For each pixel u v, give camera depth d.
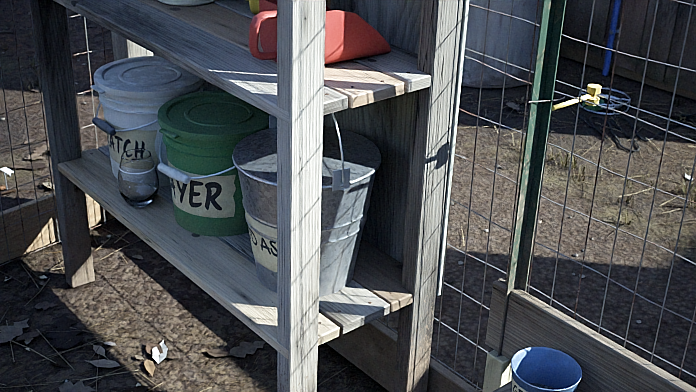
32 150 3.123
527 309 1.583
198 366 2.092
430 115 1.569
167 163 2.079
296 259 1.485
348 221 1.640
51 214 2.521
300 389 1.616
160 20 1.769
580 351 1.513
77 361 2.094
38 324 2.218
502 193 2.948
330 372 2.089
